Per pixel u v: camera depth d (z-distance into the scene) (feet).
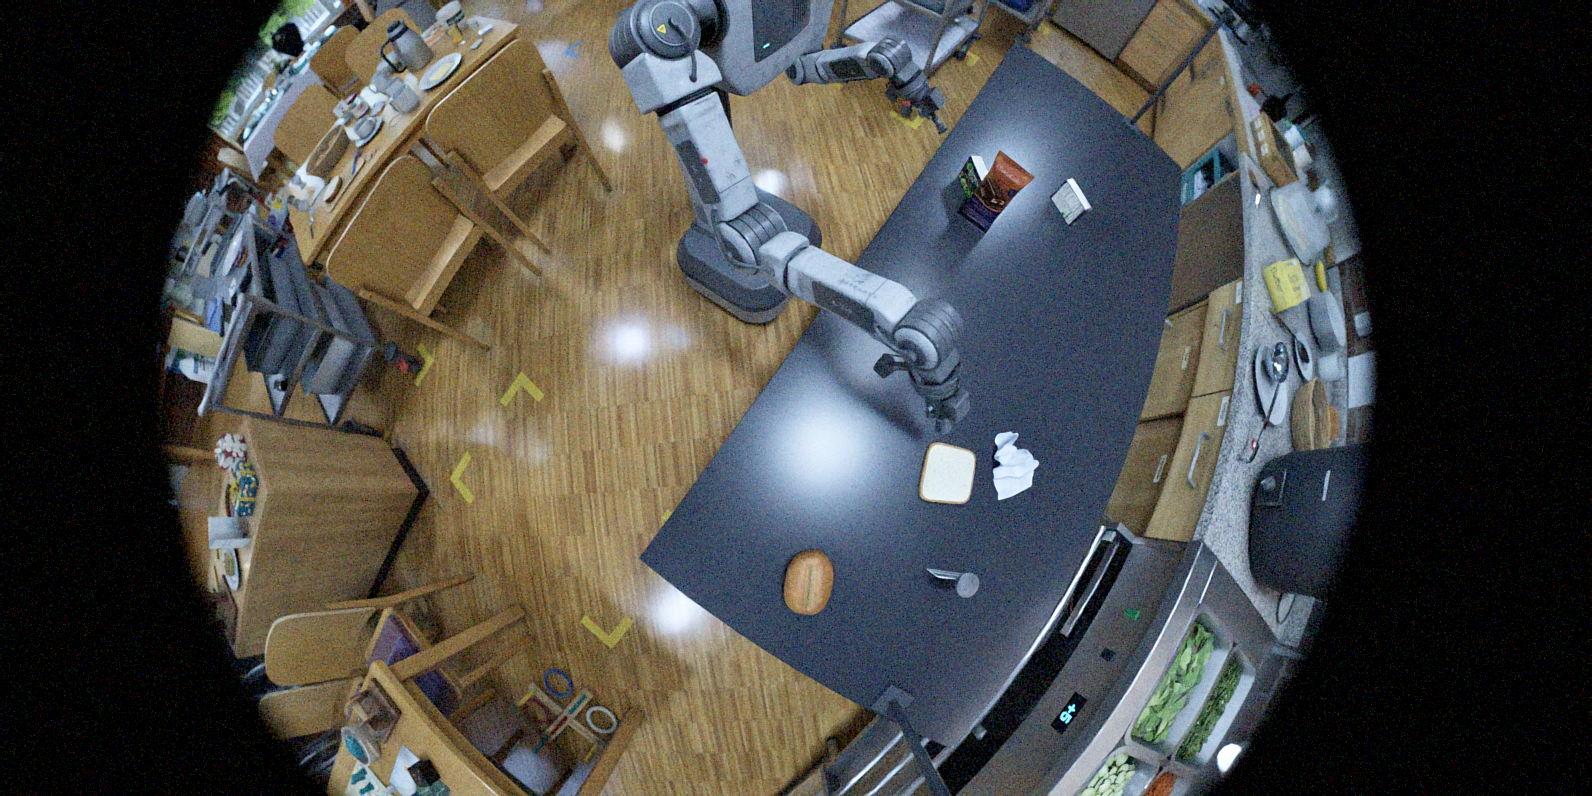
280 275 3.103
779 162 5.487
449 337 5.052
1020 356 2.267
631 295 5.088
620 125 5.760
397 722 1.785
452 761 1.742
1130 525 2.473
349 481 3.244
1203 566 1.493
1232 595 1.413
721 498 2.138
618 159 5.593
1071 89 2.833
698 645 4.168
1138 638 1.610
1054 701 1.851
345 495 3.056
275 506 2.121
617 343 4.955
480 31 3.302
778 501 2.129
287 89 4.036
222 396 2.048
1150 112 6.024
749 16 1.462
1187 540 1.711
